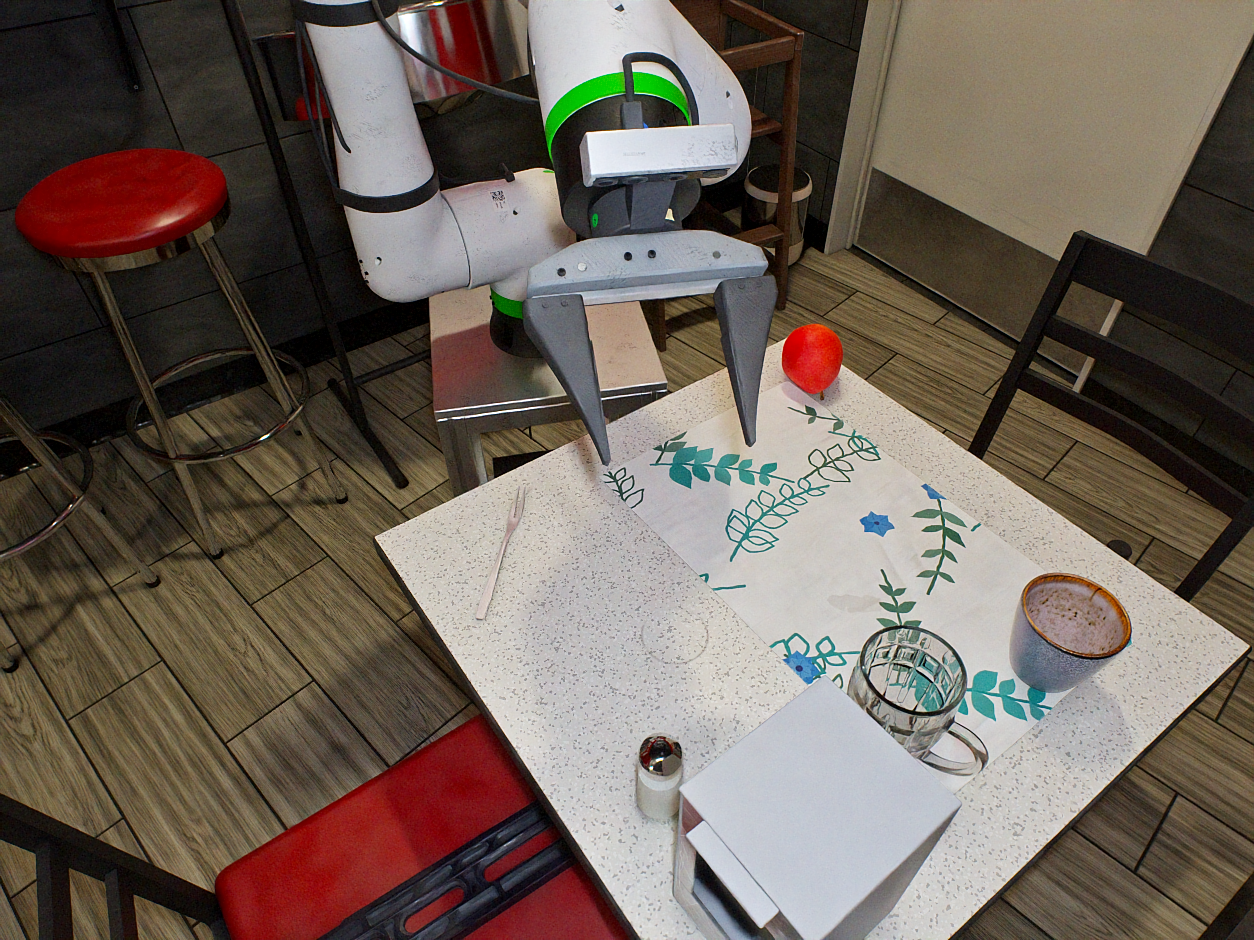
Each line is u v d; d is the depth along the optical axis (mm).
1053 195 2037
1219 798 1424
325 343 2272
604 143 480
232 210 1932
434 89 1393
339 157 1010
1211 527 1842
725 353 574
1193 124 1723
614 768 687
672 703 728
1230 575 1750
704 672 749
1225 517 1862
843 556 838
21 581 1774
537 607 800
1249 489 1853
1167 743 1493
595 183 491
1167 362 1890
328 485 1960
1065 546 844
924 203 2361
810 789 479
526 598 807
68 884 689
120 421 2074
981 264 2289
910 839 459
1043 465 1981
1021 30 1934
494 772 970
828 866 450
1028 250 2153
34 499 1939
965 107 2133
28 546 1486
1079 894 1320
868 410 991
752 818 468
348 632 1676
